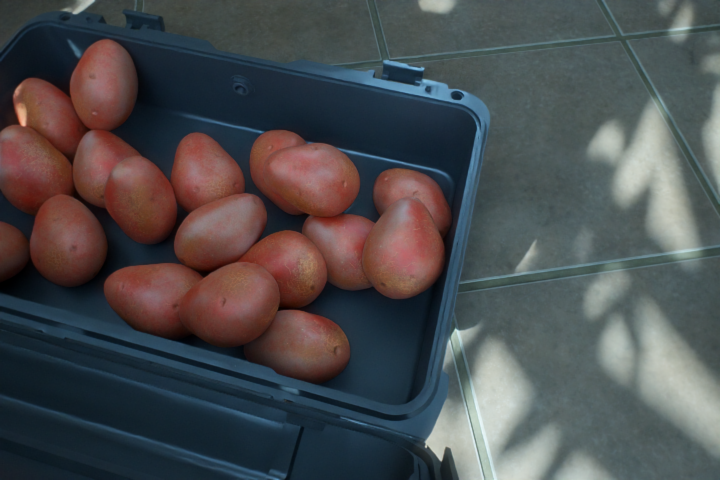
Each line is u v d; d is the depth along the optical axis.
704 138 0.579
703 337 0.469
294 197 0.439
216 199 0.484
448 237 0.473
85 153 0.489
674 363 0.457
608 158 0.565
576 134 0.581
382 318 0.470
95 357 0.341
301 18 0.670
